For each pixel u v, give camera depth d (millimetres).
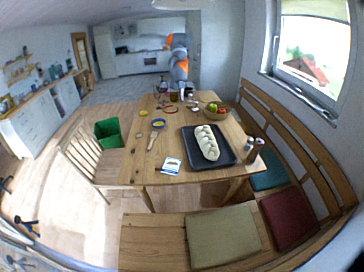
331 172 446
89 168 1546
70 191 1245
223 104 1087
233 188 842
